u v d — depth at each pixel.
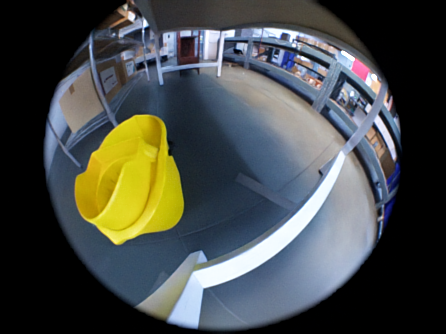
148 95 0.932
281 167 0.522
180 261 0.240
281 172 0.504
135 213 0.124
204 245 0.294
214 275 0.107
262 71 2.293
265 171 0.501
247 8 0.198
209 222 0.350
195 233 0.318
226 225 0.348
